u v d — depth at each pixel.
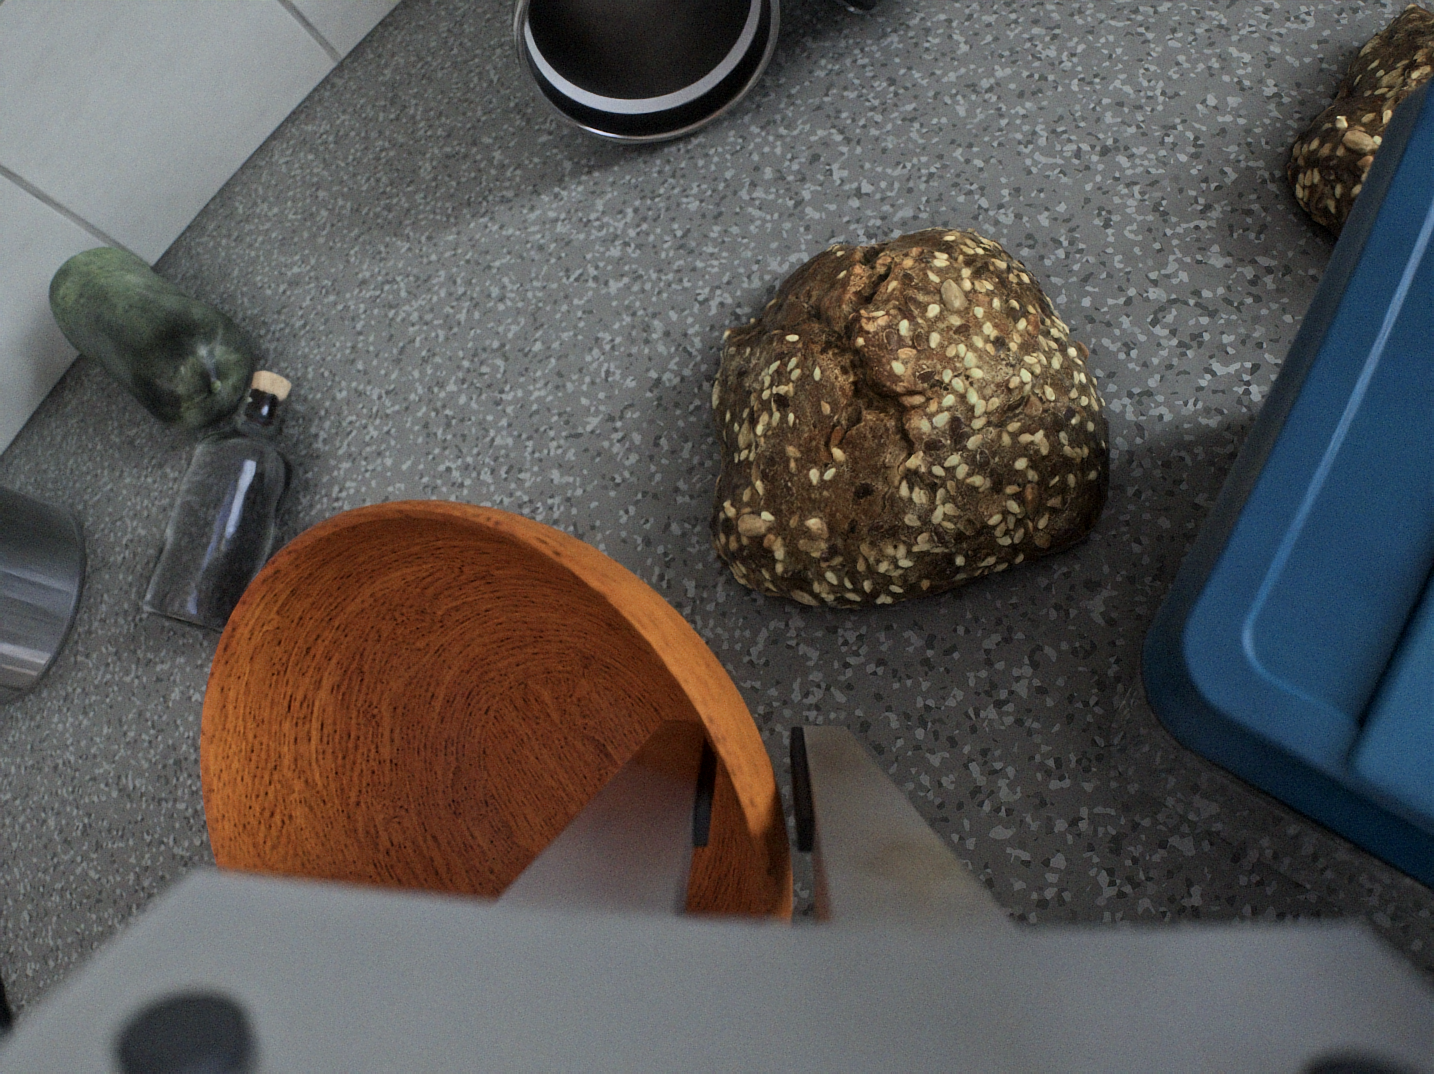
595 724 0.181
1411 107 0.113
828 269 0.247
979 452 0.207
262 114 0.428
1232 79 0.243
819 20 0.314
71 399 0.441
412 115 0.392
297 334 0.375
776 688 0.247
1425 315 0.101
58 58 0.350
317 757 0.186
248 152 0.438
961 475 0.208
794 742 0.139
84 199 0.400
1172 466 0.221
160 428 0.397
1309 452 0.103
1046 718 0.216
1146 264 0.239
